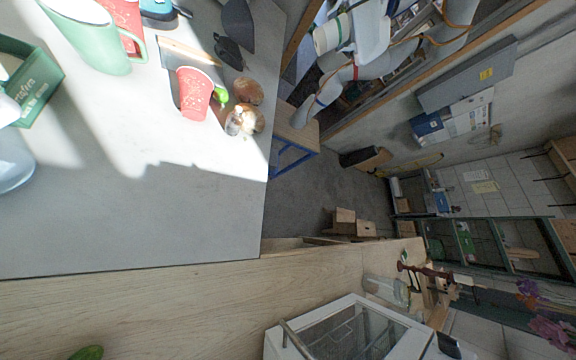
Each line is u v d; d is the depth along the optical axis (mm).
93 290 186
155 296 221
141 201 240
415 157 2375
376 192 2889
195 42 377
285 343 250
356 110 1537
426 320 831
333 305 397
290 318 343
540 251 1696
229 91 404
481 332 750
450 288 813
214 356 243
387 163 2661
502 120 1450
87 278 186
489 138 1760
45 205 180
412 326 310
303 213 1594
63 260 178
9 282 151
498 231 1822
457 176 2507
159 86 299
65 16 196
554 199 1686
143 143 261
